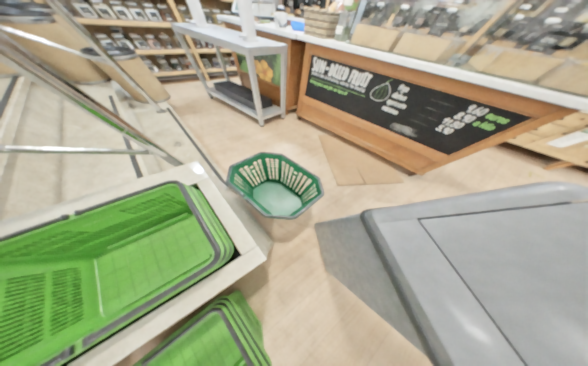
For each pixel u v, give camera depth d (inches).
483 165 56.62
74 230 12.54
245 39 37.71
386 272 11.30
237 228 14.70
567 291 6.16
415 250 9.89
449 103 29.94
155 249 17.42
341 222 18.97
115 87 50.30
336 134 61.48
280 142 54.63
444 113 31.57
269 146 52.58
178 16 59.66
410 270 9.74
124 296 14.60
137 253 17.01
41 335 10.87
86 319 12.79
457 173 52.18
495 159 60.00
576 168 61.02
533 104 23.38
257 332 20.40
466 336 7.47
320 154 52.23
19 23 31.95
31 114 27.01
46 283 12.54
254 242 14.03
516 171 56.02
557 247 6.61
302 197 37.55
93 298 14.04
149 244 17.70
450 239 8.95
